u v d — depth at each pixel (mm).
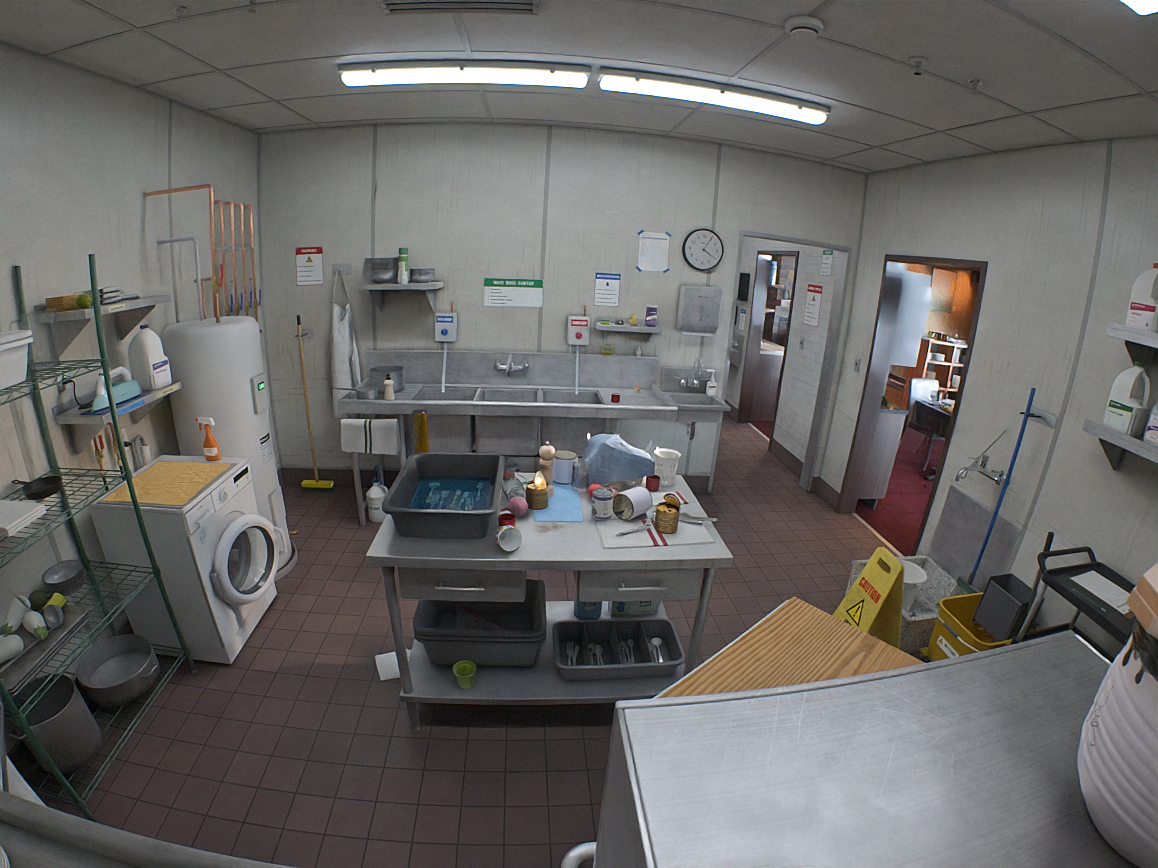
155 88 1801
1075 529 1917
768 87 2124
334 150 3117
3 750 833
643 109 2738
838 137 2731
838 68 1748
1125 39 864
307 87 2206
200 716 1774
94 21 1061
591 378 3862
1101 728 288
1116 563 1675
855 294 3837
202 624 1983
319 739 1809
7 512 1160
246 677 2040
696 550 1739
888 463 4068
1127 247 1574
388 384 3220
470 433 3326
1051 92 1369
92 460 1825
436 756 1827
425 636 1898
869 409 3791
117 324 1938
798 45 1612
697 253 3625
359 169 3190
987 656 511
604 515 1895
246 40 1532
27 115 1169
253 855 1287
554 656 1995
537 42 1832
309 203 3225
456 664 1922
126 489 1870
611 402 3513
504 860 1446
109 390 1505
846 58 1636
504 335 3733
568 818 1623
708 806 356
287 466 3895
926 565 2957
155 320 2236
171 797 1392
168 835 1253
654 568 1687
